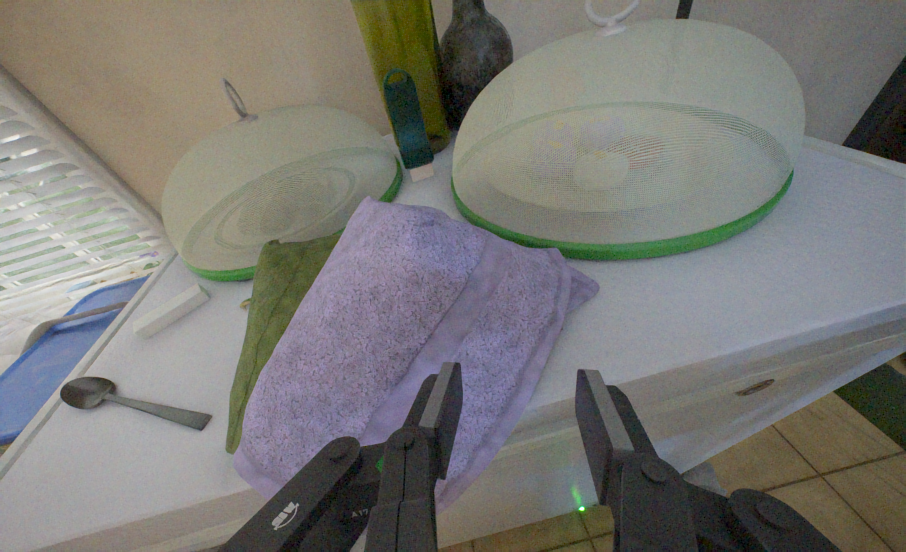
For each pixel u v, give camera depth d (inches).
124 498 6.71
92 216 21.42
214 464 6.81
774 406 11.54
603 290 7.85
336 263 6.68
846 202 8.14
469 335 6.22
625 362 6.42
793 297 6.62
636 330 6.87
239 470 5.30
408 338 5.83
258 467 5.30
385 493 2.66
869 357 9.05
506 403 6.15
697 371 6.55
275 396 5.58
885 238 7.14
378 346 5.72
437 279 5.74
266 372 5.96
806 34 23.58
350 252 6.43
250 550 2.33
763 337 6.19
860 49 25.27
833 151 9.73
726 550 2.23
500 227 9.82
